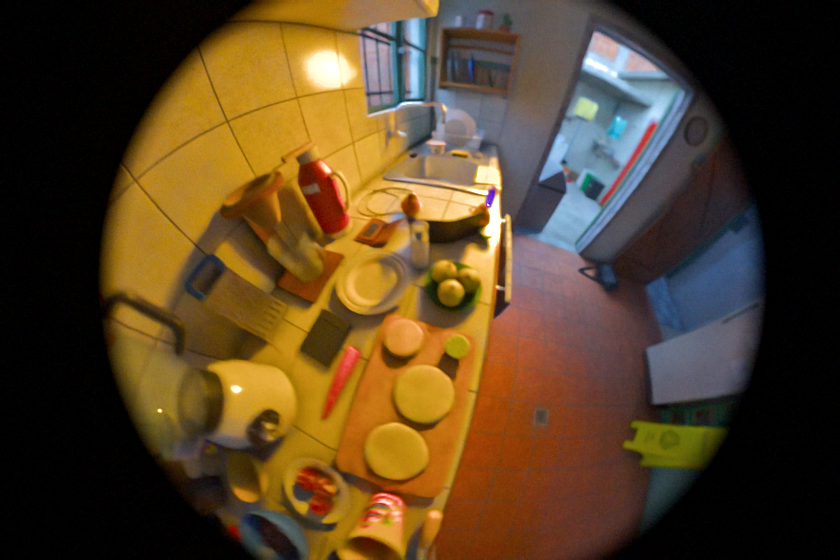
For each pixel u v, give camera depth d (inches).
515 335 49.07
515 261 65.33
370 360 11.98
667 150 20.87
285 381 9.90
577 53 16.03
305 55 7.05
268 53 4.38
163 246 4.14
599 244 61.79
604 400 35.59
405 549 4.19
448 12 16.14
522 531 16.46
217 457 4.51
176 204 4.40
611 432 29.18
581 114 66.15
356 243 19.24
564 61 19.34
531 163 48.08
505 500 23.01
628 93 41.13
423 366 11.71
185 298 6.17
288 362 11.58
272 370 9.67
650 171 29.15
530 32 16.20
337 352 12.52
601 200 104.81
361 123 19.82
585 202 106.72
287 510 4.54
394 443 8.56
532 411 36.62
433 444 8.95
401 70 22.63
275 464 6.63
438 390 10.75
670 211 30.03
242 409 5.38
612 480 19.62
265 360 11.28
